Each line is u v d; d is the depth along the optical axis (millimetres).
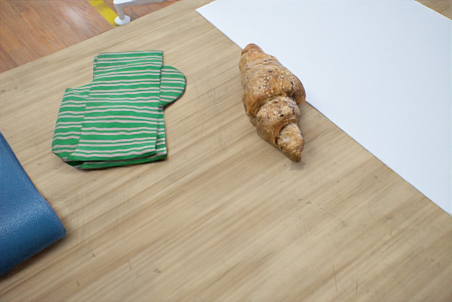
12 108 526
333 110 515
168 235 423
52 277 402
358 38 591
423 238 417
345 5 634
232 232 423
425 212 434
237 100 529
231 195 448
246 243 416
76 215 439
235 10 634
